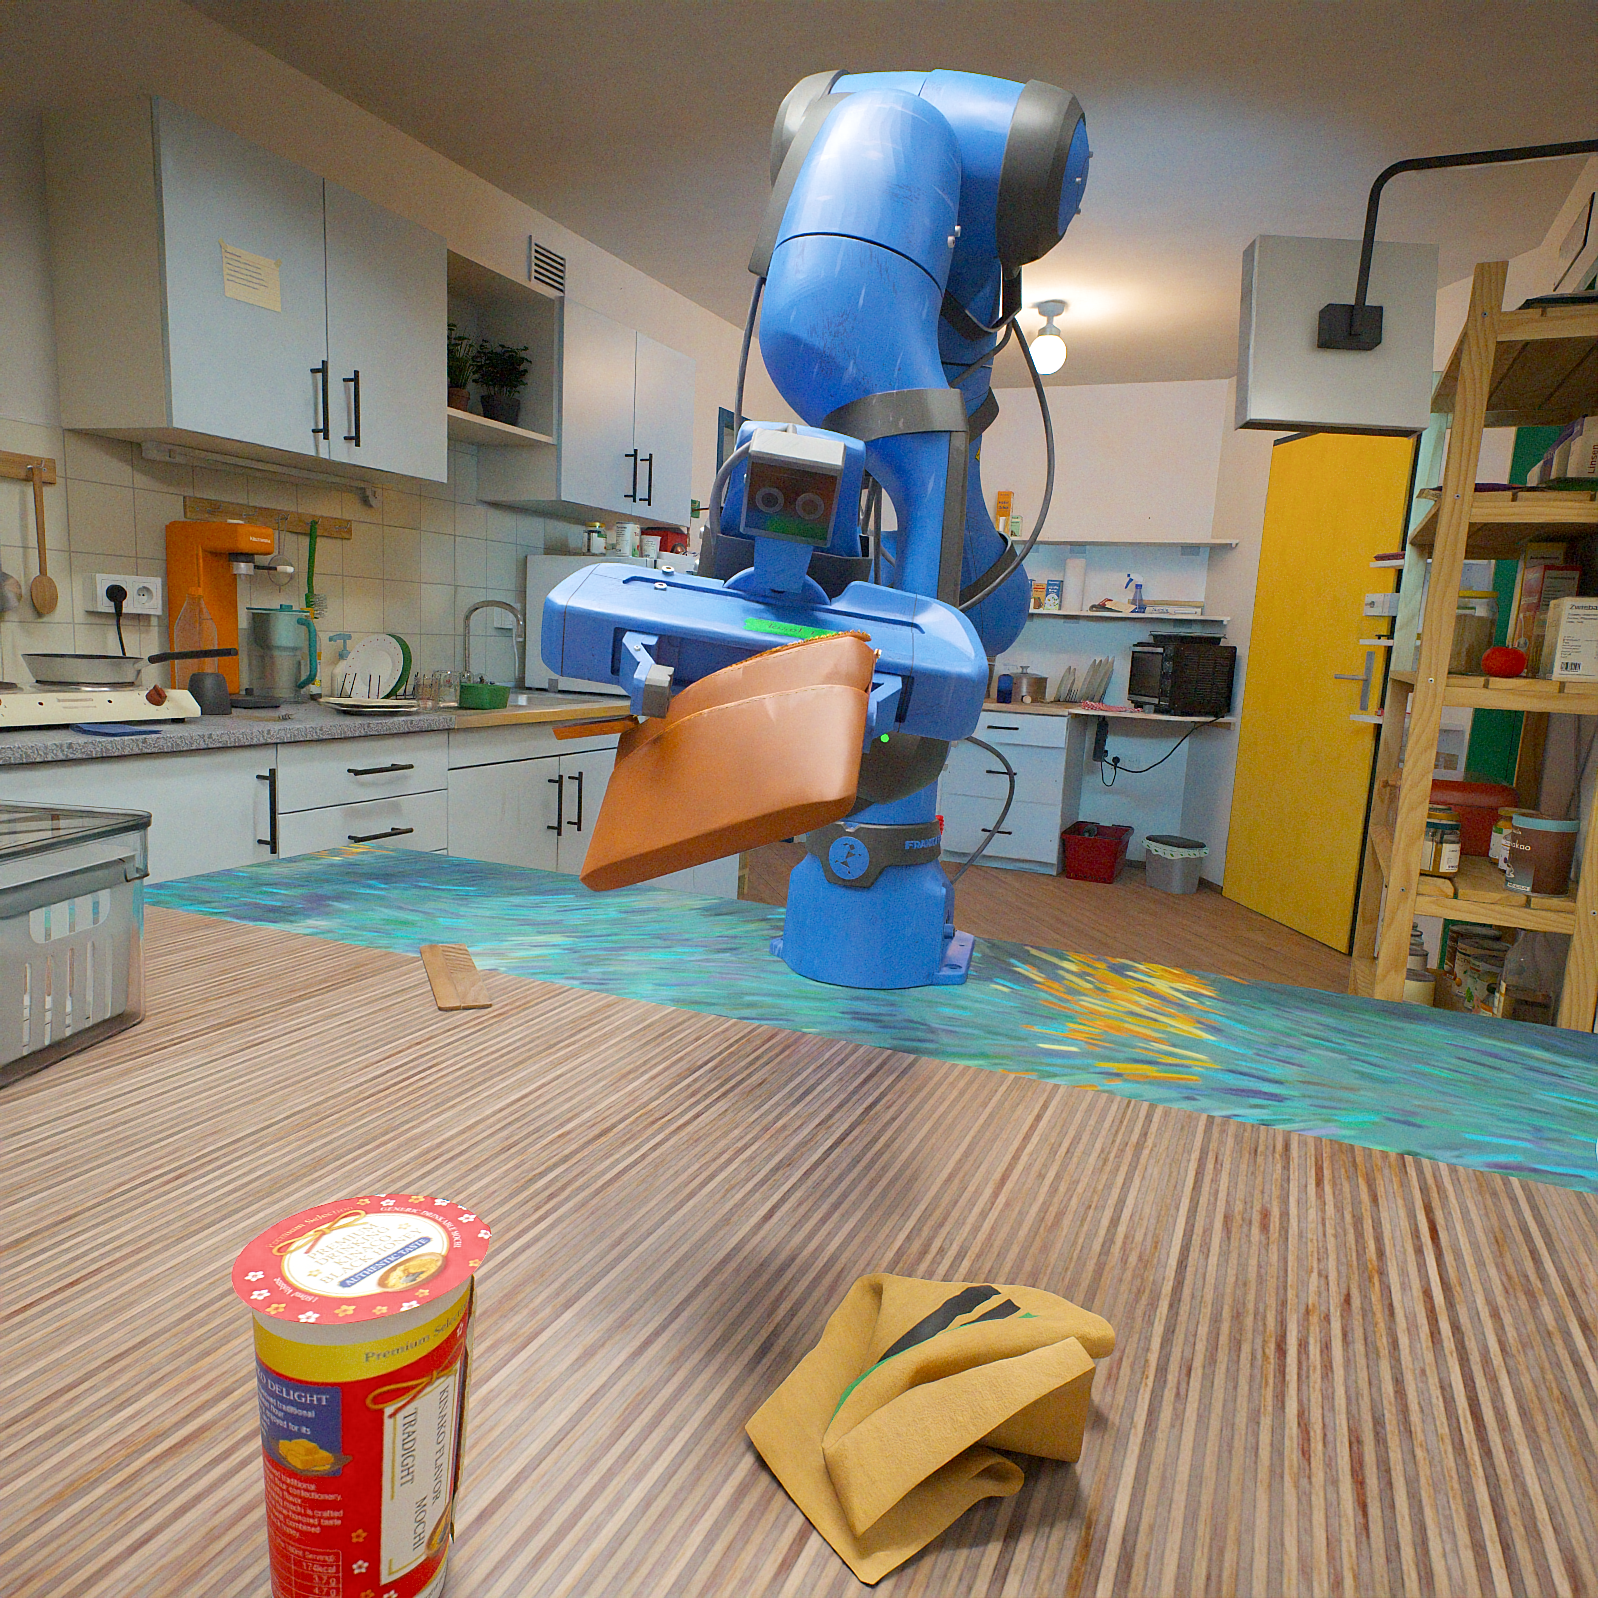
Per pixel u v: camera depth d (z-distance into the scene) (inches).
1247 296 75.78
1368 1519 16.38
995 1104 29.88
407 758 104.24
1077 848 219.37
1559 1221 25.43
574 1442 16.95
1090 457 230.57
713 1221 23.30
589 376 140.30
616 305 165.67
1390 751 106.40
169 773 82.74
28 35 91.49
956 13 96.54
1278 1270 22.68
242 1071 29.60
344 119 119.20
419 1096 28.57
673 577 21.98
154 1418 17.11
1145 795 233.85
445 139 127.53
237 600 112.86
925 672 20.06
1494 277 73.73
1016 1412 16.30
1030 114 29.28
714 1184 24.83
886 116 27.01
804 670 18.08
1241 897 205.73
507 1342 19.16
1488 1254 23.82
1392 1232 24.46
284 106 112.66
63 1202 22.95
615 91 113.67
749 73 108.50
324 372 102.10
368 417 109.31
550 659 20.39
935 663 20.15
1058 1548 15.50
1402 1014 39.58
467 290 132.24
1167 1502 16.43
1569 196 128.02
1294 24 96.18
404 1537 13.42
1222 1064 33.81
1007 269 32.49
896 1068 31.98
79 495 97.94
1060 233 31.39
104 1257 21.13
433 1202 14.89
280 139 112.58
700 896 51.17
